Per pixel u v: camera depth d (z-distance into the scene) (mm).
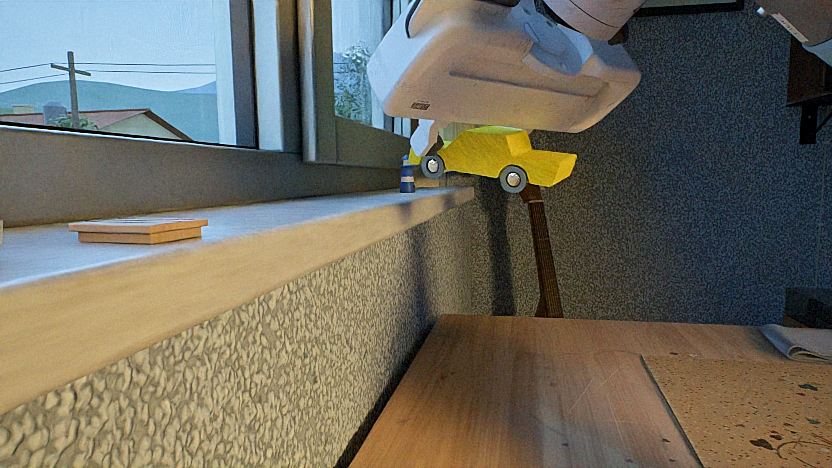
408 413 569
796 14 258
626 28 330
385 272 658
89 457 213
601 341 807
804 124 1491
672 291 1611
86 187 304
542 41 328
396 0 1037
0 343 116
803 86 1360
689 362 705
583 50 352
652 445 497
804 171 1505
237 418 322
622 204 1611
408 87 303
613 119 1589
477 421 549
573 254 1655
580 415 560
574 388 631
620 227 1619
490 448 494
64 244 191
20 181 264
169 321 171
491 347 785
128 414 233
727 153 1540
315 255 289
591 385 639
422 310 904
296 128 581
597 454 482
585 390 625
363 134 747
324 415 463
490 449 493
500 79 334
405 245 770
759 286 1561
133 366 236
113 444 225
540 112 380
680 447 492
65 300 132
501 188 1677
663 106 1558
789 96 1432
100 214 315
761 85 1503
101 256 160
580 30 300
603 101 399
